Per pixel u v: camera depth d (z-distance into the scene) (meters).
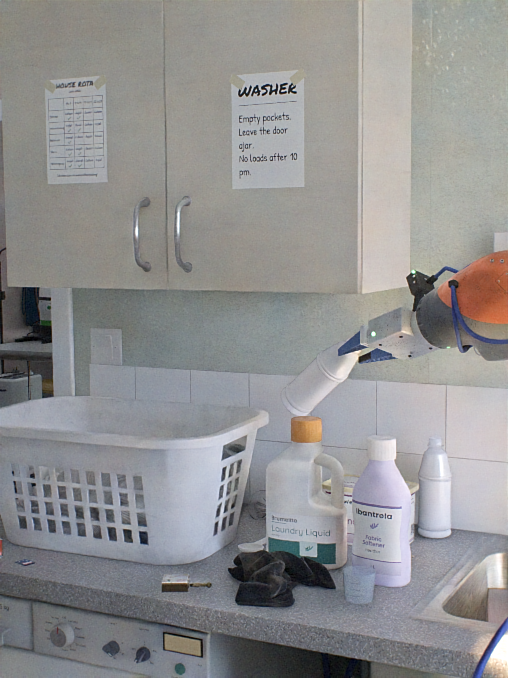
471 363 2.128
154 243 2.080
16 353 5.784
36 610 1.973
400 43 2.053
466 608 1.858
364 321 2.221
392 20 2.006
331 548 1.909
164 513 1.918
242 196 1.984
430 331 1.693
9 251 2.241
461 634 1.610
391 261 2.056
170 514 1.918
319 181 1.913
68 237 2.170
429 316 1.686
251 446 2.088
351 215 1.892
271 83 1.935
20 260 2.231
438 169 2.119
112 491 1.947
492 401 2.111
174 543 1.937
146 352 2.470
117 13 2.066
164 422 2.258
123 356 2.500
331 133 1.893
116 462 1.926
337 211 1.903
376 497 1.814
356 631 1.625
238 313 2.352
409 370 2.188
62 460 1.977
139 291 2.462
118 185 2.104
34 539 2.056
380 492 1.811
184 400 2.430
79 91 2.122
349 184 1.888
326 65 1.885
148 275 2.093
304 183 1.926
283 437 2.326
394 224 2.064
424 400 2.174
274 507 1.937
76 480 2.137
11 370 8.071
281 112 1.932
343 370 1.902
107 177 2.113
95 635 1.918
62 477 2.163
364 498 1.827
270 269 1.973
